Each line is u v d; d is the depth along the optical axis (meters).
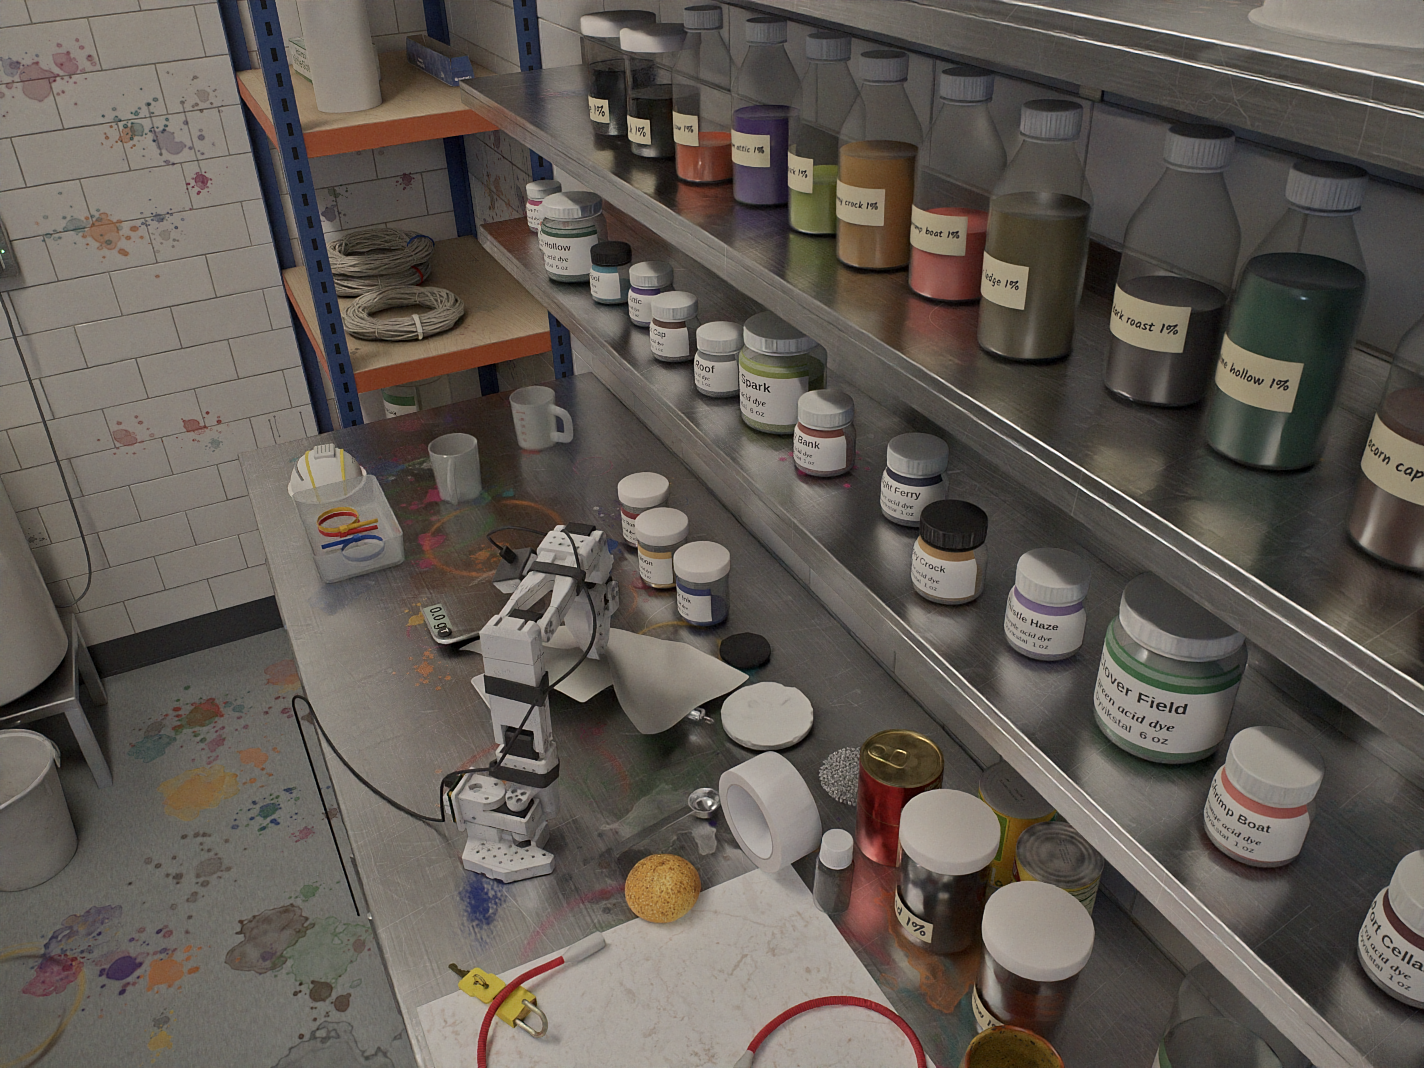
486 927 1.080
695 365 1.247
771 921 1.075
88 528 2.643
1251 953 0.636
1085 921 0.907
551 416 1.979
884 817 1.093
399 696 1.368
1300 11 0.505
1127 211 0.839
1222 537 0.595
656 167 1.232
